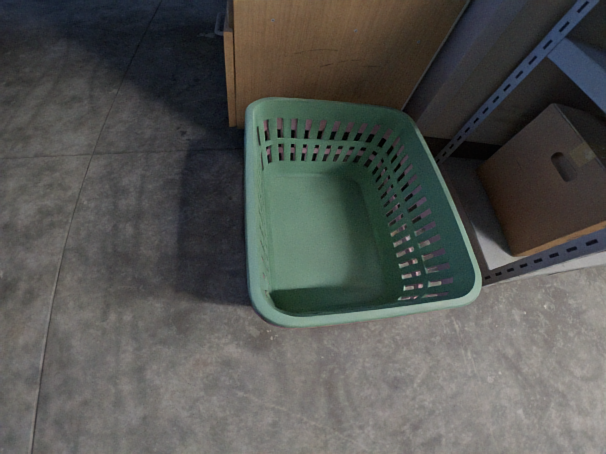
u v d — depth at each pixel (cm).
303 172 73.4
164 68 92.5
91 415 43.7
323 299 59.4
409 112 69.1
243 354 54.7
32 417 41.3
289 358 56.0
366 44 50.7
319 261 63.3
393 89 63.2
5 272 51.8
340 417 51.9
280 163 69.1
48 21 97.3
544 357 65.8
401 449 50.4
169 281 58.8
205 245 64.2
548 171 56.3
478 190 76.0
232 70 53.6
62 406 43.3
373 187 71.4
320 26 46.1
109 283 55.8
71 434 41.5
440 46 52.0
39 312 49.9
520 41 44.9
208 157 76.1
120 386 47.1
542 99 60.5
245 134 46.3
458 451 51.7
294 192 70.7
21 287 51.2
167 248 62.1
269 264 60.0
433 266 51.1
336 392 54.2
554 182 55.0
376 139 64.4
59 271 54.9
